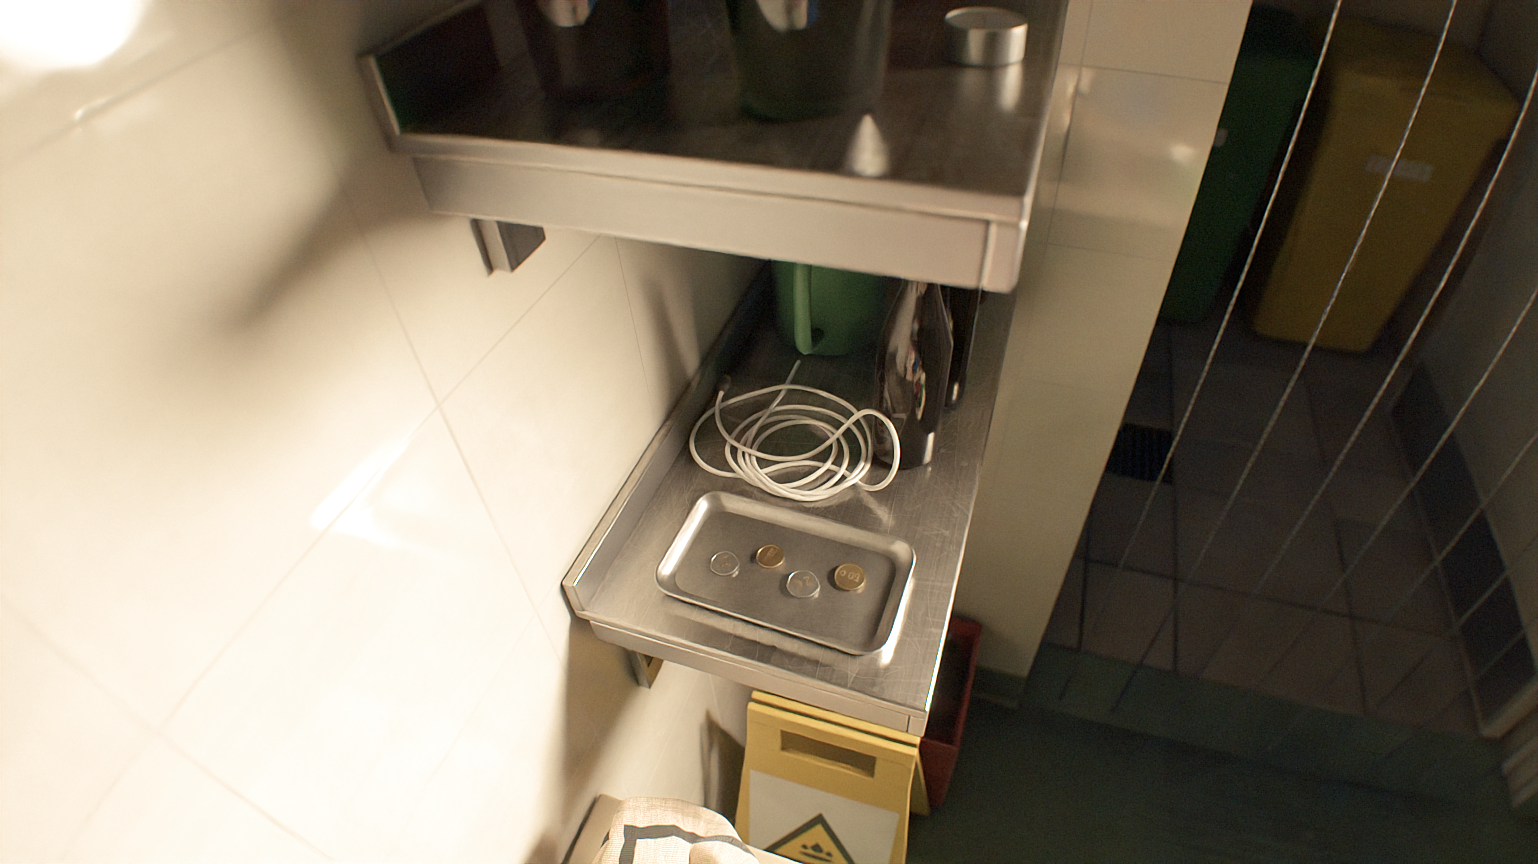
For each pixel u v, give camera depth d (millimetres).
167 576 276
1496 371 1558
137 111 231
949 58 355
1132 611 1669
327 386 337
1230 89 1825
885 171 276
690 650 580
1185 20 669
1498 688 1359
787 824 1047
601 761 714
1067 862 1314
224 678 308
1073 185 813
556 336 507
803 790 994
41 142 203
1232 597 1675
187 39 241
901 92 330
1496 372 1557
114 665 258
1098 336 927
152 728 277
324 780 375
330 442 345
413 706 437
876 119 310
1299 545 1761
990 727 1506
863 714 556
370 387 362
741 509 656
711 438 727
